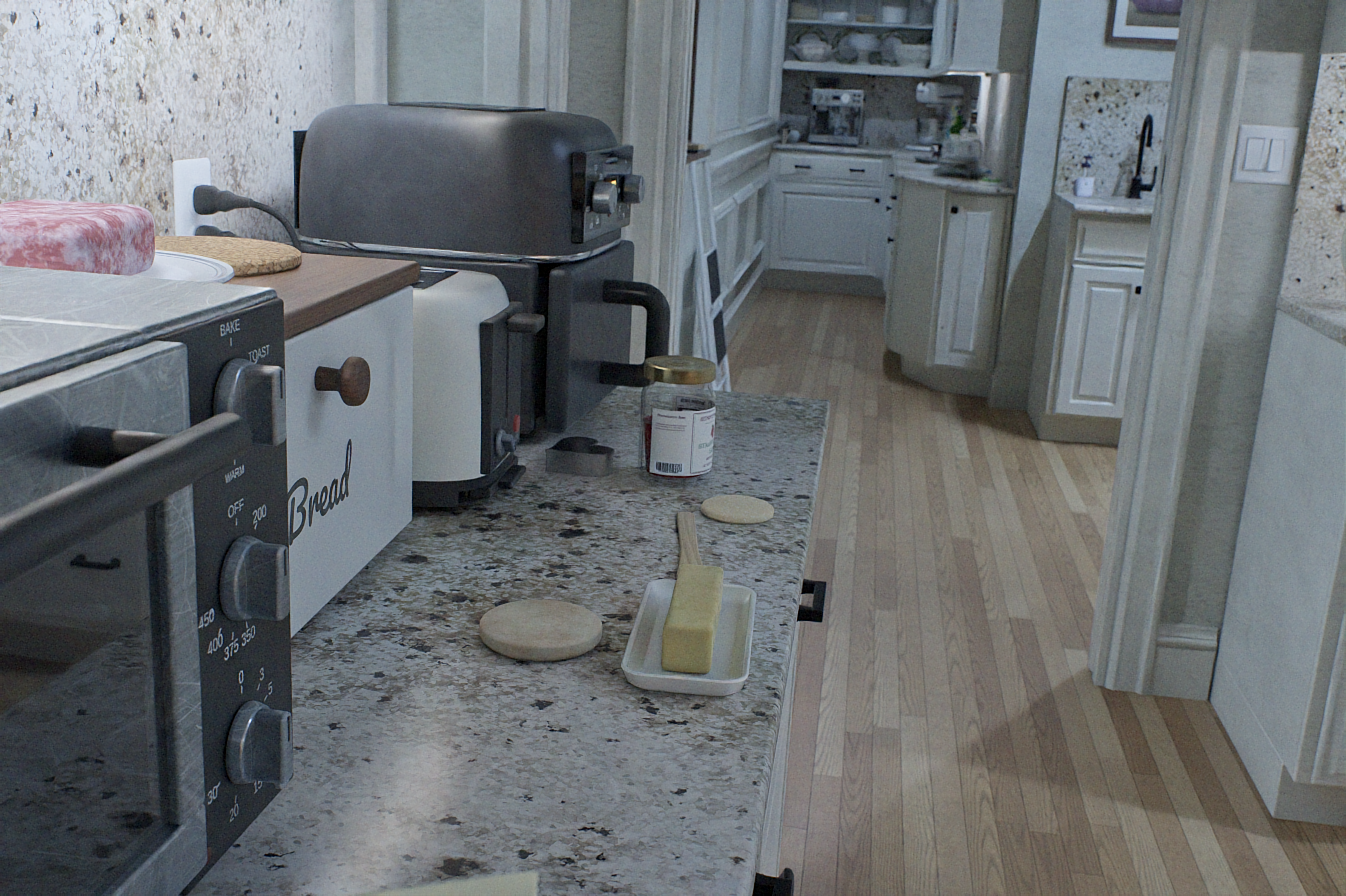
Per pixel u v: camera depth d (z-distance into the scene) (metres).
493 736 0.785
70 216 0.777
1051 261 5.502
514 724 0.800
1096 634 3.166
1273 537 2.746
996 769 2.725
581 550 1.098
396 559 1.056
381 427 1.014
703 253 5.099
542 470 1.312
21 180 1.068
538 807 0.712
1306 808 2.581
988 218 5.819
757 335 7.260
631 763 0.762
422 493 1.151
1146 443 2.975
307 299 0.866
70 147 1.129
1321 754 2.457
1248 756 2.778
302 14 1.552
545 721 0.806
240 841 0.666
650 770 0.756
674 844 0.684
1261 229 2.839
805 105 9.146
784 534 1.164
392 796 0.715
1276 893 2.347
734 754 0.779
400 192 1.352
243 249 0.999
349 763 0.746
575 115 1.479
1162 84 5.439
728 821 0.708
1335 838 2.536
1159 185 2.928
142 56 1.226
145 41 1.228
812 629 3.376
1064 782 2.688
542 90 2.772
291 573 0.864
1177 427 2.952
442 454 1.144
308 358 0.861
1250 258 2.857
